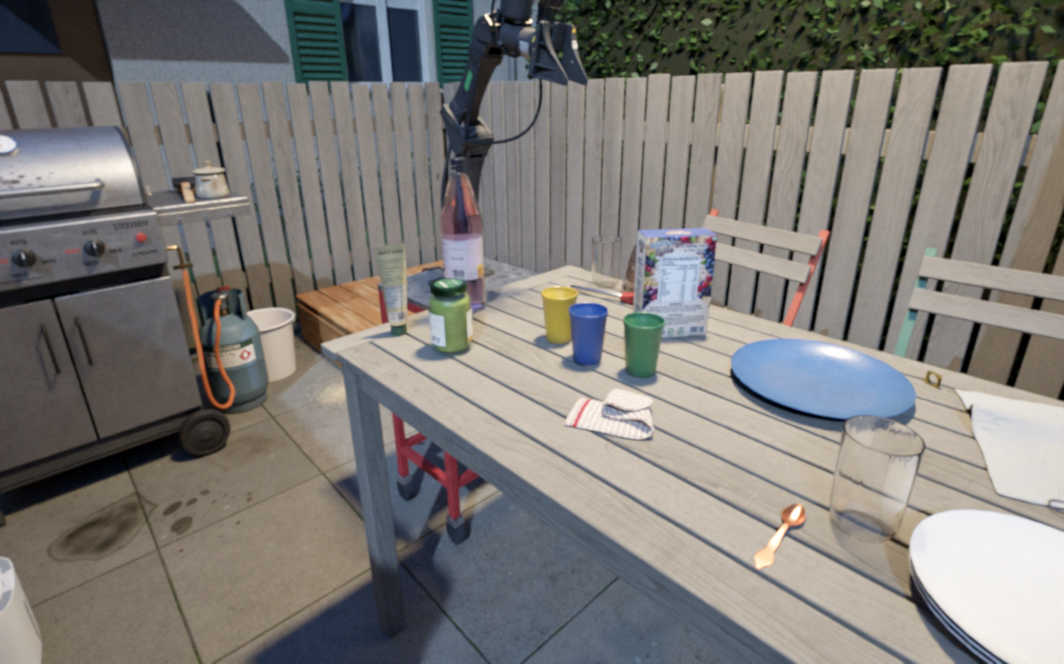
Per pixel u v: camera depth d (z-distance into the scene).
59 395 1.711
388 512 1.242
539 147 2.885
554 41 1.152
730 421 0.831
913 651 0.489
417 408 0.880
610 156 2.560
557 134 2.771
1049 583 0.535
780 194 2.029
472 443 0.786
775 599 0.540
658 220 2.456
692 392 0.913
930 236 1.719
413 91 3.256
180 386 1.941
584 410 0.854
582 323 0.972
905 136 1.704
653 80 2.299
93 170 1.669
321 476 1.919
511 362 1.021
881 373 0.939
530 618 1.392
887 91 1.712
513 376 0.970
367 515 1.231
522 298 1.338
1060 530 0.625
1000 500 0.667
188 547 1.623
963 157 1.613
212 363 2.199
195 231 2.664
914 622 0.515
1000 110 1.530
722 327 1.162
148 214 1.720
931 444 0.773
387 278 1.096
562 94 2.683
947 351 1.761
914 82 1.655
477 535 1.656
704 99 2.155
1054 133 1.462
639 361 0.945
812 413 0.850
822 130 1.872
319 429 2.190
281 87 2.765
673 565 0.580
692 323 1.109
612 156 2.551
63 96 2.225
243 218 2.795
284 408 2.339
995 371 1.681
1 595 1.199
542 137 2.852
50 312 1.646
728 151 2.136
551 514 0.748
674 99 2.250
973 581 0.538
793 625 0.513
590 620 1.385
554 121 2.764
